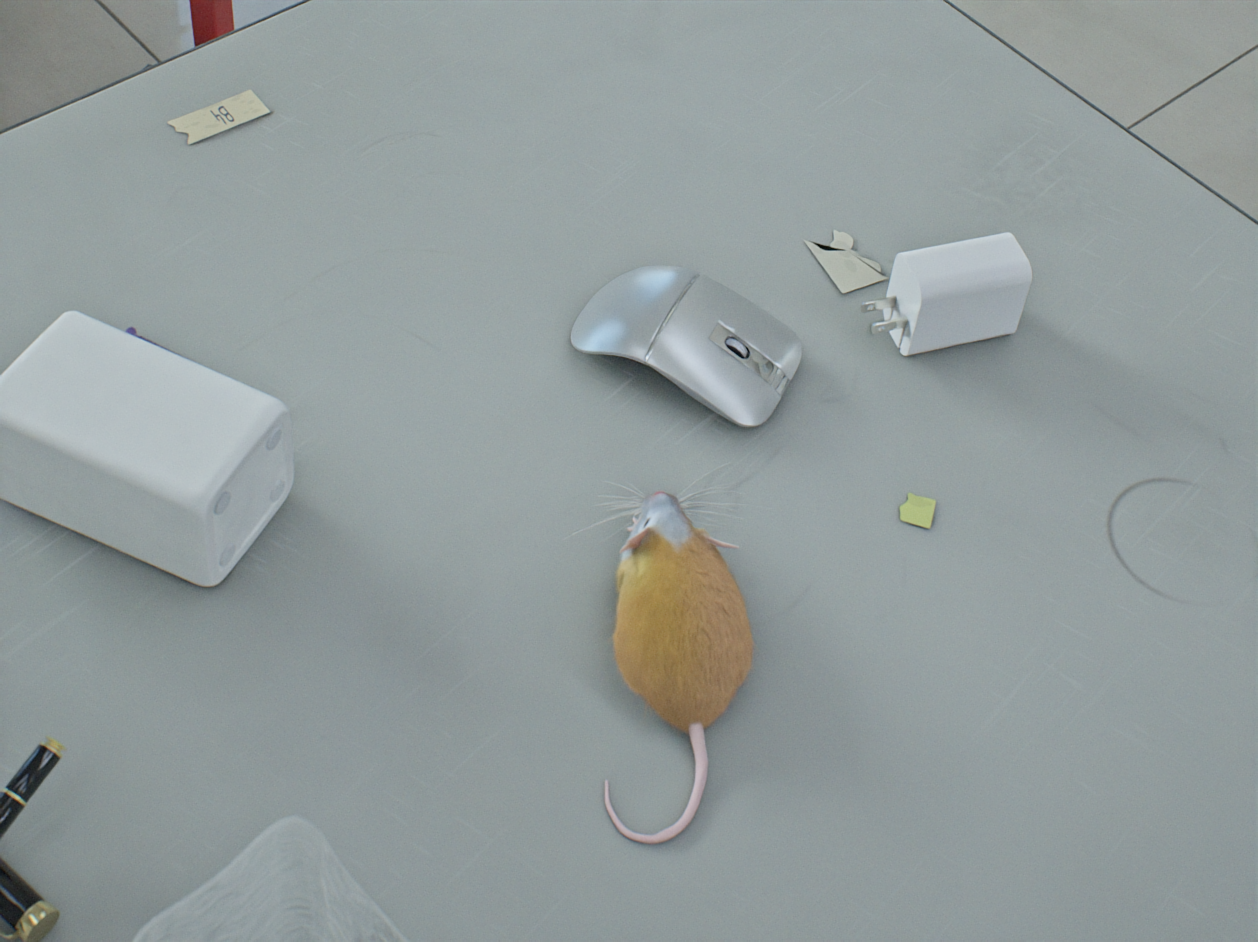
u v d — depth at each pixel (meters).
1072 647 0.809
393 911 0.709
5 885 0.694
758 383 0.871
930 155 1.005
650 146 0.991
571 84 1.019
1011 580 0.829
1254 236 0.985
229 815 0.729
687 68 1.035
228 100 0.986
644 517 0.815
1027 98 1.043
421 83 1.009
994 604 0.820
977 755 0.771
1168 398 0.906
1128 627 0.818
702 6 1.072
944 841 0.746
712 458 0.858
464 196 0.955
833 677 0.789
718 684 0.758
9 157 0.947
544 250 0.935
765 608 0.808
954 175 0.997
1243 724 0.793
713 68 1.037
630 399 0.877
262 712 0.757
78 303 0.888
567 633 0.792
